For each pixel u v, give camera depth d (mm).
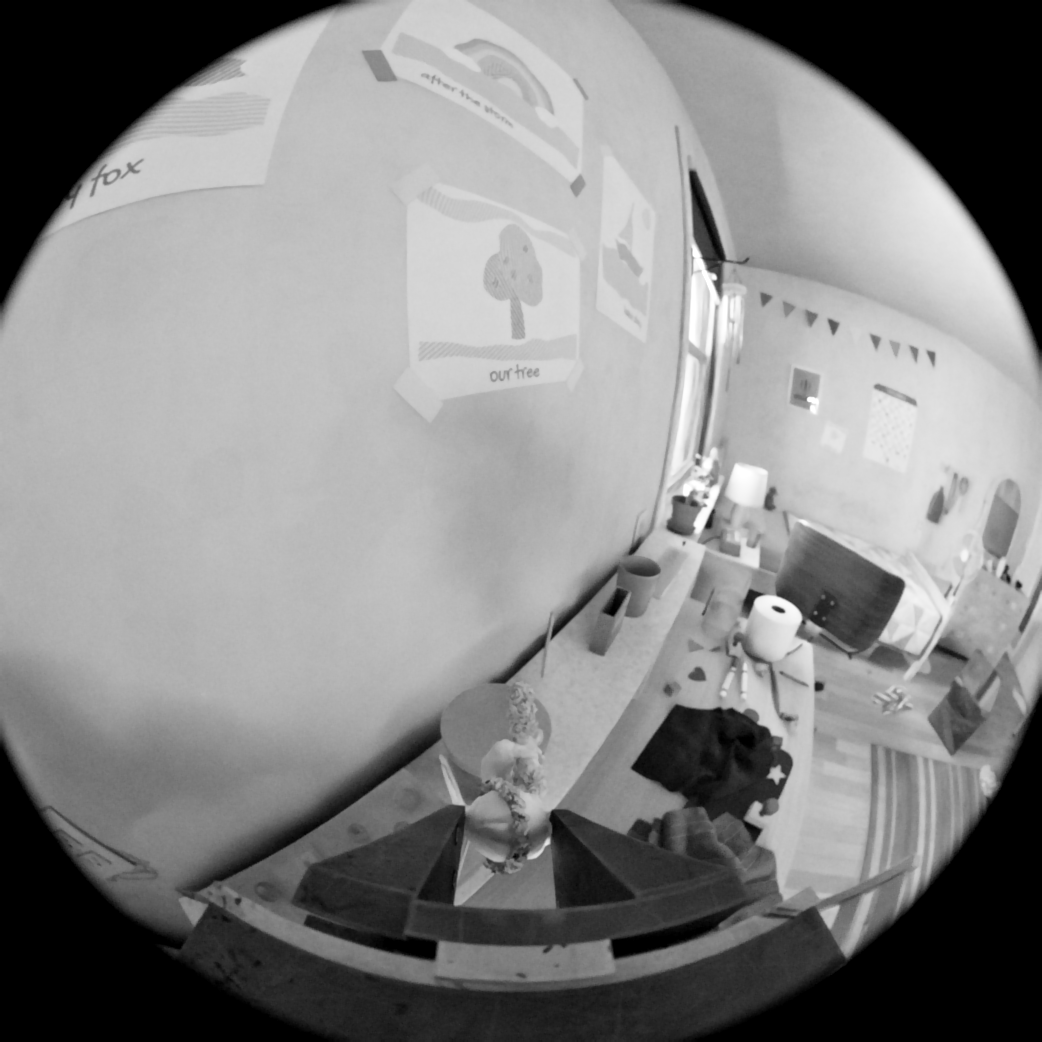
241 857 151
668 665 650
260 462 150
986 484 787
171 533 116
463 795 274
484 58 89
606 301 376
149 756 99
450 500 279
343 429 186
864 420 1612
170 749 115
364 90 70
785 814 294
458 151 148
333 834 207
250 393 133
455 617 332
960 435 942
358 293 158
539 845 87
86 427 64
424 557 274
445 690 357
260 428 144
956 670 853
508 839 85
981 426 723
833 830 522
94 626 78
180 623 126
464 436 268
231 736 157
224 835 141
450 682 360
